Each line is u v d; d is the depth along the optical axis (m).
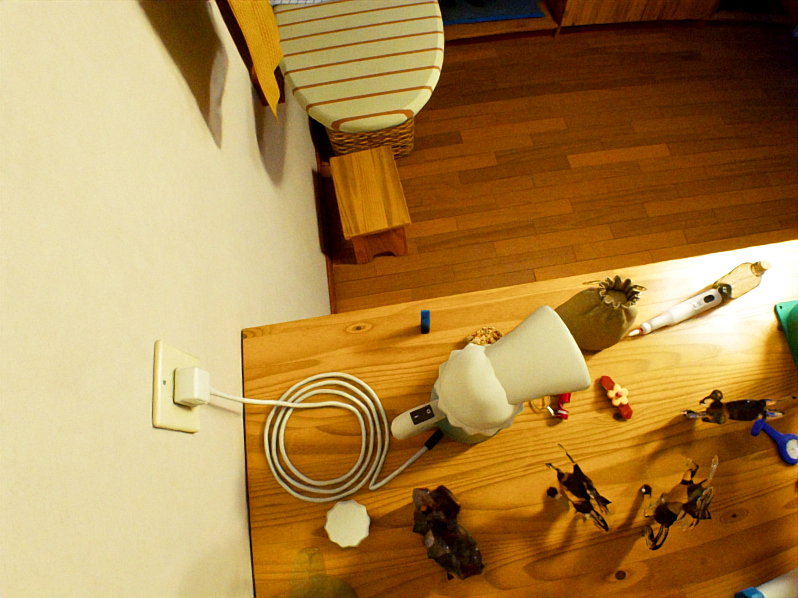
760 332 0.599
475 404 0.413
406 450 0.575
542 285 0.645
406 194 1.748
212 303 0.565
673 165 1.731
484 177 1.755
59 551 0.247
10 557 0.206
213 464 0.492
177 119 0.531
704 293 0.607
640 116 1.829
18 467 0.231
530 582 0.509
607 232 1.639
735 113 1.818
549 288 0.643
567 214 1.675
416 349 0.622
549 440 0.568
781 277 0.627
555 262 1.607
